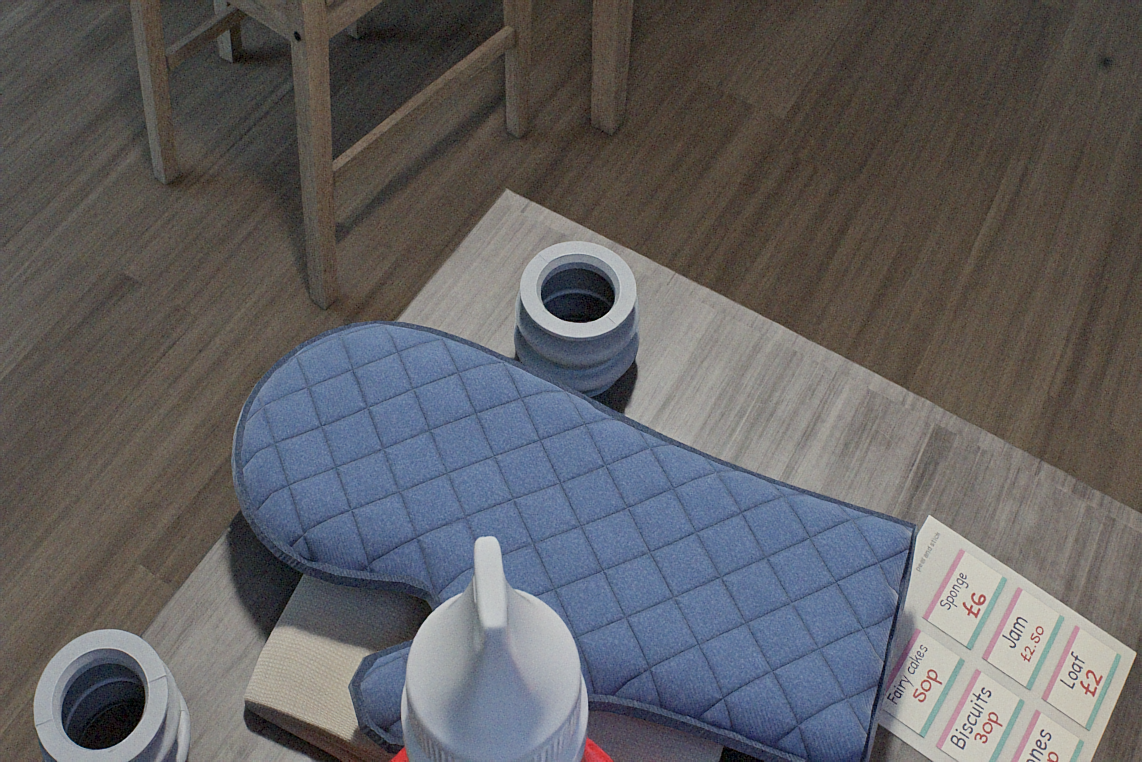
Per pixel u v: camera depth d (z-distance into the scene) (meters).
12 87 2.236
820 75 2.293
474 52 1.975
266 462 0.544
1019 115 2.253
